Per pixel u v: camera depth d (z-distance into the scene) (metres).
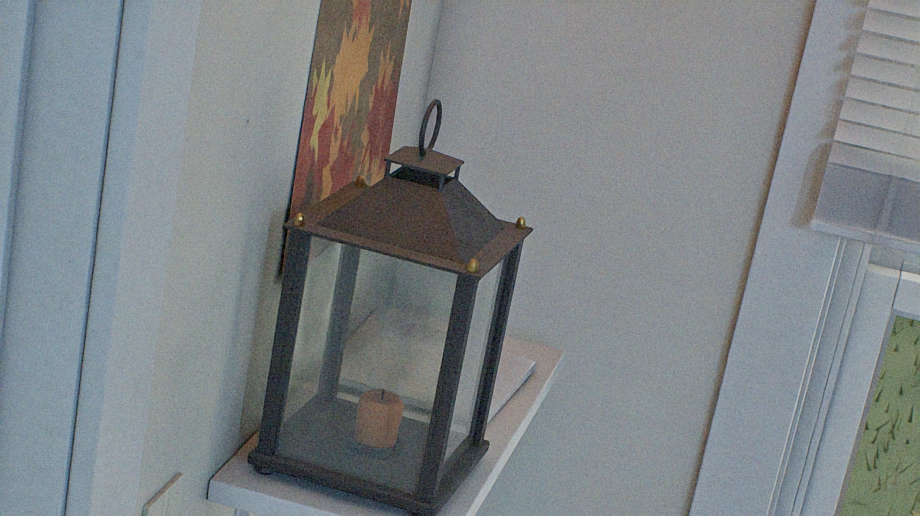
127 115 1.113
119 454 1.234
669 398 1.980
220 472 1.528
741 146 1.879
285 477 1.541
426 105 1.944
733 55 1.853
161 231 1.204
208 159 1.312
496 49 1.908
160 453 1.374
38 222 1.144
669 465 2.004
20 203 1.143
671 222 1.921
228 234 1.401
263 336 1.565
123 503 1.267
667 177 1.907
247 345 1.525
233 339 1.482
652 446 2.002
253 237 1.466
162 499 1.390
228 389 1.504
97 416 1.182
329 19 1.515
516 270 1.575
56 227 1.142
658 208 1.919
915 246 1.814
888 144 1.798
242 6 1.301
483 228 1.514
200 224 1.331
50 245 1.147
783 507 2.068
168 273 1.291
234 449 1.566
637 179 1.915
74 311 1.157
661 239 1.929
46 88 1.115
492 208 1.961
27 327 1.168
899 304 1.976
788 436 1.962
